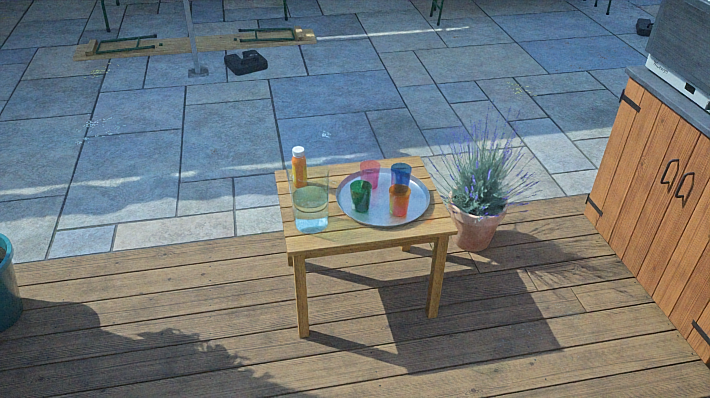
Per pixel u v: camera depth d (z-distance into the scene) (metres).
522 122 3.532
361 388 2.052
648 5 5.182
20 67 4.105
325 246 1.934
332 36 4.579
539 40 4.541
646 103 2.187
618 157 2.393
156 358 2.149
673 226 2.118
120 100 3.728
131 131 3.426
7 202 2.884
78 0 5.208
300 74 4.039
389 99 3.755
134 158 3.200
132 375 2.090
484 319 2.303
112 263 2.545
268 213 2.826
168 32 4.627
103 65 4.140
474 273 2.508
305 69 4.113
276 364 2.130
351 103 3.711
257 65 4.044
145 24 4.759
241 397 2.021
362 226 2.016
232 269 2.519
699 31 1.914
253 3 5.167
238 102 3.715
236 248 2.625
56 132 3.413
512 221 2.785
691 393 2.042
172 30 4.660
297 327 2.277
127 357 2.152
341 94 3.807
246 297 2.391
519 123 3.522
